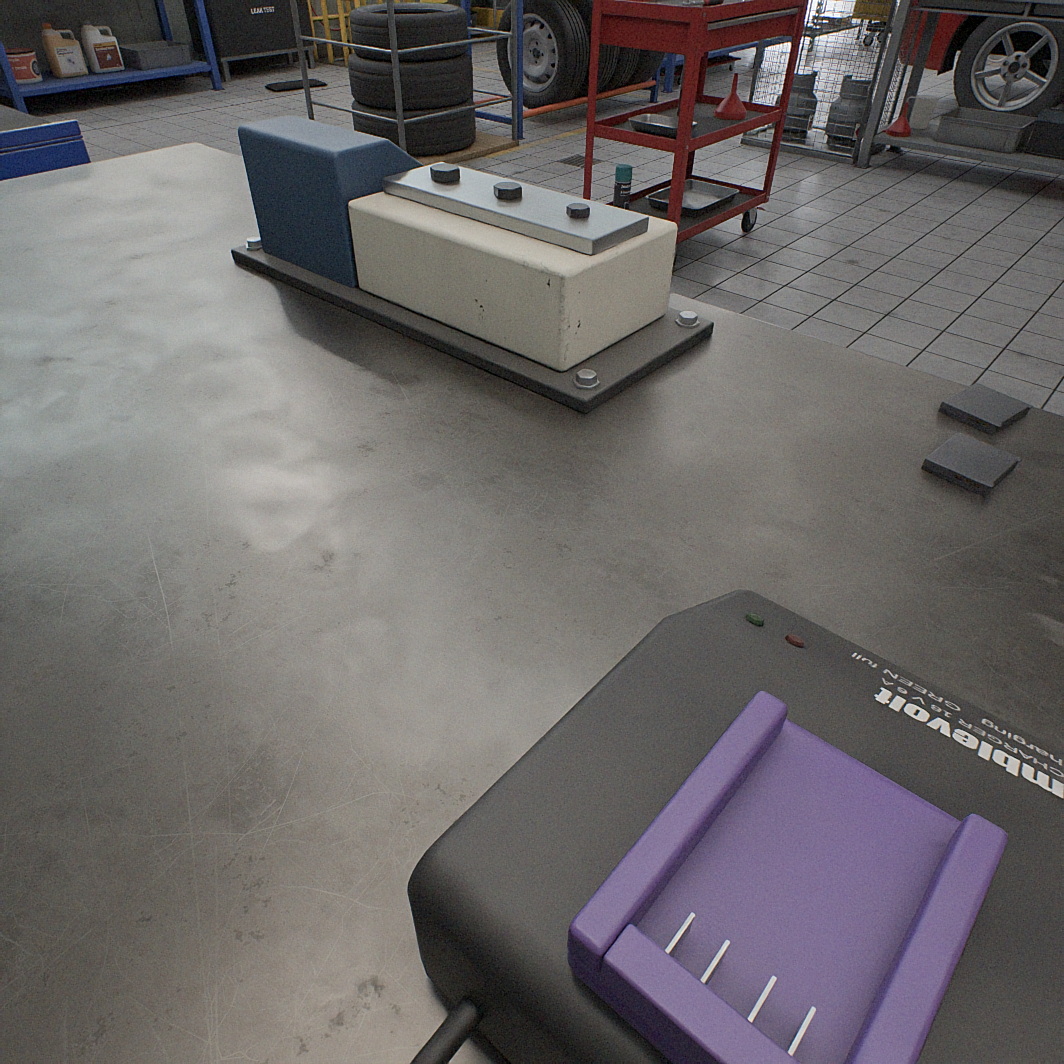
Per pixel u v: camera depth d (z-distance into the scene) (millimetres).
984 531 380
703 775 176
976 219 3547
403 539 372
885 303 2809
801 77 4341
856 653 269
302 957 226
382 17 3826
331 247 573
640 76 5181
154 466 417
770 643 251
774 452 432
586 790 198
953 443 428
